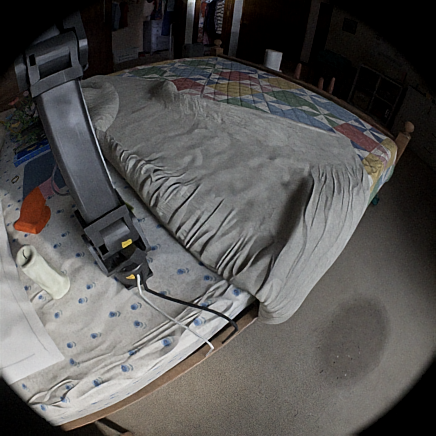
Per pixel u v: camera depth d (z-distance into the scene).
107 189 0.268
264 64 1.388
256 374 0.786
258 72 1.183
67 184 0.234
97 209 0.269
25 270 0.263
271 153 0.606
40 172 0.534
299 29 3.622
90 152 0.234
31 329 0.230
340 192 0.520
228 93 0.884
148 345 0.316
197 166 0.546
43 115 0.177
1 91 1.184
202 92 0.871
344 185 0.538
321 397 0.702
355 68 2.537
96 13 1.427
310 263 0.430
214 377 0.773
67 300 0.346
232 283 0.380
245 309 0.628
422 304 0.960
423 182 1.803
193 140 0.614
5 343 0.194
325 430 0.583
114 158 0.487
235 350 0.850
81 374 0.267
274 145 0.631
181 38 2.525
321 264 0.453
